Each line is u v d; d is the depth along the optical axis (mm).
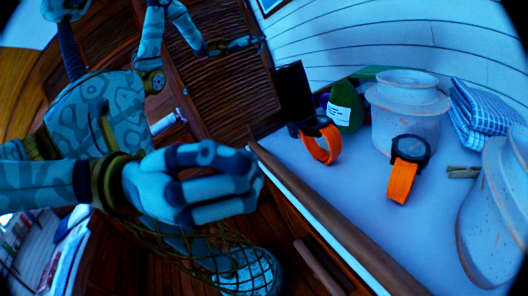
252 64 860
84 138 169
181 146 92
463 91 97
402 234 101
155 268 1062
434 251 68
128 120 248
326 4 372
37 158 85
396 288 56
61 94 125
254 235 1117
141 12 490
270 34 762
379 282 76
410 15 176
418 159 91
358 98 212
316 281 694
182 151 88
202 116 868
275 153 296
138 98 288
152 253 1226
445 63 166
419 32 186
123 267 798
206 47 416
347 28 380
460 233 54
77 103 148
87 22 460
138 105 286
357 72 310
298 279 743
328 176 204
